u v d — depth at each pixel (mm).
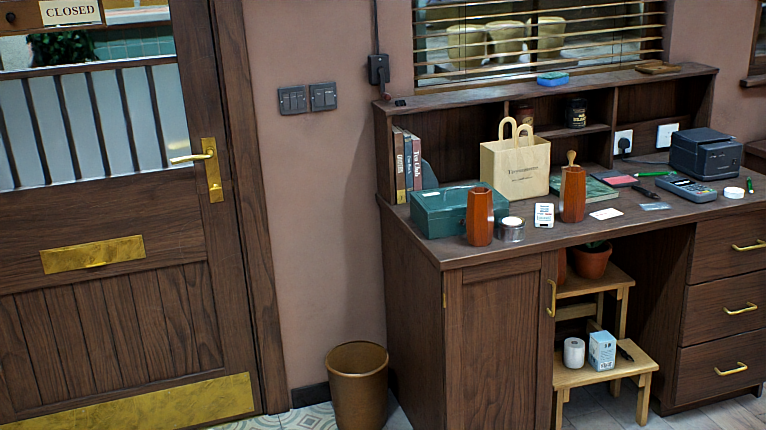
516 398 2265
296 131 2354
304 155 2391
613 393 2683
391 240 2452
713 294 2362
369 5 2286
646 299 2540
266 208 2413
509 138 2477
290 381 2675
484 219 2022
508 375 2222
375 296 2662
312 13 2240
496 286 2092
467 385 2186
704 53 2740
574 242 2104
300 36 2253
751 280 2394
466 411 2220
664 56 2721
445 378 2145
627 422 2553
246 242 2416
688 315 2360
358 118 2404
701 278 2321
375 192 2517
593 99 2626
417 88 2488
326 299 2603
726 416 2557
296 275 2533
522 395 2268
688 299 2335
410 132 2411
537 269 2107
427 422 2391
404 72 2398
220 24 2153
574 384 2370
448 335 2090
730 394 2635
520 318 2160
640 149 2721
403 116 2436
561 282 2490
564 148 2677
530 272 2113
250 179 2345
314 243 2512
